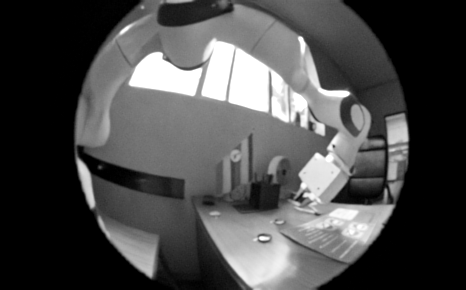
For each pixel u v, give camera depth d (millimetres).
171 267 404
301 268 114
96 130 145
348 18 733
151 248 209
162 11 82
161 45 166
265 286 83
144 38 131
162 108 570
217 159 672
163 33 126
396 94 1170
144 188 465
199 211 393
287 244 212
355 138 256
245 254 182
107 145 395
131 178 438
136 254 139
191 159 612
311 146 1036
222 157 685
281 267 131
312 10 965
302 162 958
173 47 159
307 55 1425
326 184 261
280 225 325
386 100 1570
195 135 636
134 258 116
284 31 171
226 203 534
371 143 746
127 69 149
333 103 261
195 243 535
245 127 767
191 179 598
